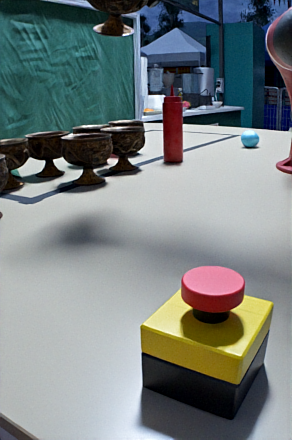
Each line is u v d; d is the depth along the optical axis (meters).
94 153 0.754
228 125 3.821
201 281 0.230
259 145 1.326
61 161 1.081
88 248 0.481
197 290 0.220
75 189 0.766
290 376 0.251
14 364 0.271
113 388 0.250
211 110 3.307
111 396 0.242
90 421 0.220
